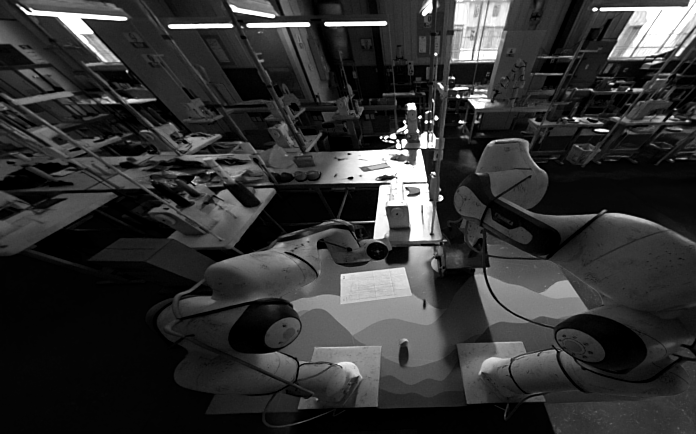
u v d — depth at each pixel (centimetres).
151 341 171.3
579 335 25.5
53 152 159.7
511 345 88.9
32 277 219.5
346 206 305.7
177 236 147.8
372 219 283.1
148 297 200.7
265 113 472.3
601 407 137.7
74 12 170.0
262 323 26.1
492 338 92.5
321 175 209.1
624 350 22.3
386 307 103.7
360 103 424.5
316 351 88.1
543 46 546.4
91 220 288.7
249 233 265.5
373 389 78.4
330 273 119.1
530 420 133.4
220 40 516.7
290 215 291.7
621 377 28.0
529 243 28.7
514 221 28.7
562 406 138.3
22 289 209.0
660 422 132.0
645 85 279.3
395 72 576.6
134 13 337.4
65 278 218.1
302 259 36.3
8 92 506.5
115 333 176.3
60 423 135.0
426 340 92.2
